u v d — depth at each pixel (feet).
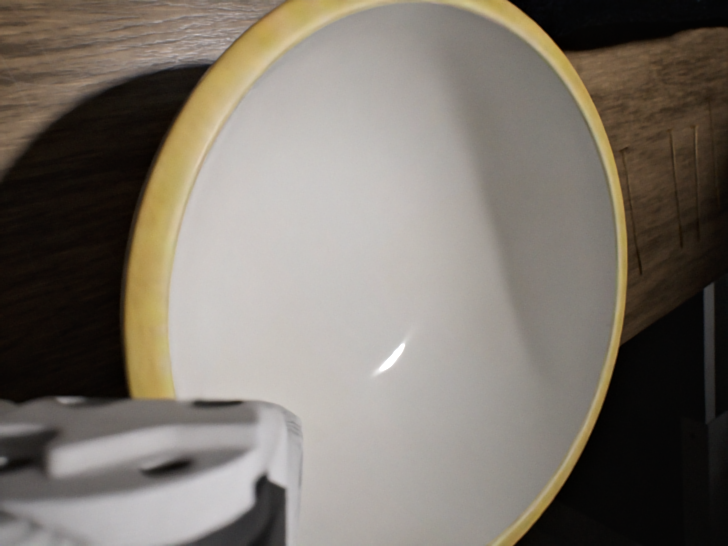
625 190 0.934
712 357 1.608
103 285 0.473
